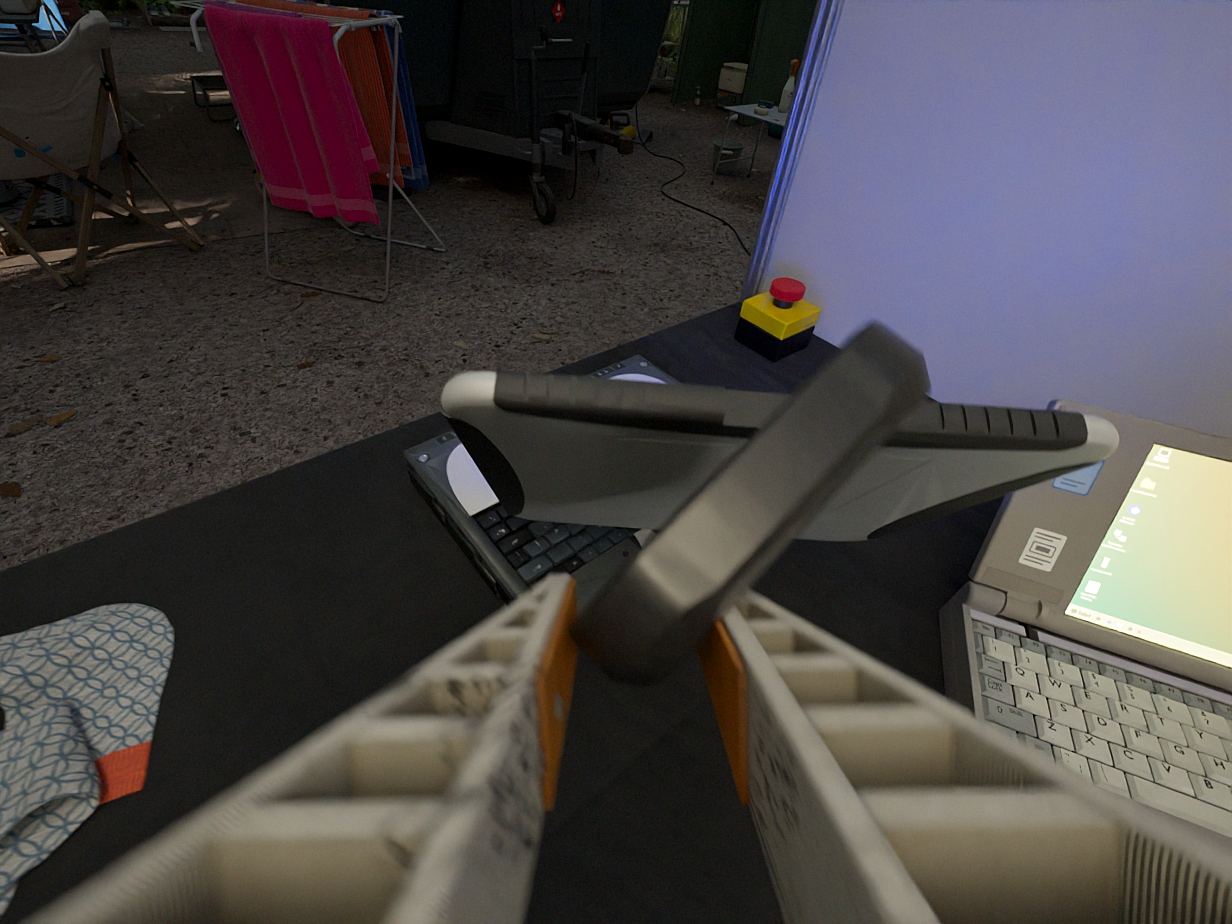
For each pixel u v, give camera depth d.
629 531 0.393
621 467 0.254
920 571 0.427
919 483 0.250
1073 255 0.460
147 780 0.291
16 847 0.265
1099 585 0.347
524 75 2.711
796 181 0.629
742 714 0.062
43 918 0.250
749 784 0.062
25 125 1.939
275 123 1.934
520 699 0.055
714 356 0.639
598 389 0.193
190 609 0.363
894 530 0.343
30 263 2.300
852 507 0.298
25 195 2.794
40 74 1.829
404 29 2.561
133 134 3.664
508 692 0.056
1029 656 0.343
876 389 0.081
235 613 0.363
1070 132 0.432
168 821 0.279
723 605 0.077
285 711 0.321
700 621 0.073
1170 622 0.340
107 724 0.308
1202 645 0.337
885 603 0.403
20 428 1.593
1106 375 0.475
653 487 0.283
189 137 3.703
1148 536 0.335
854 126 0.556
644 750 0.318
